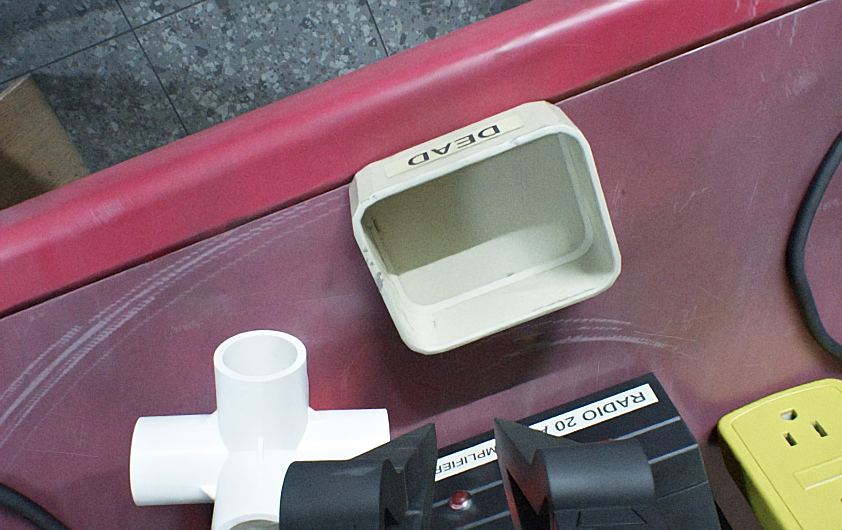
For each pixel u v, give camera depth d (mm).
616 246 295
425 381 350
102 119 1134
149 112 1137
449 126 299
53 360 326
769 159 320
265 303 324
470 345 344
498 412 362
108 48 1093
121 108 1130
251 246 312
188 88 1128
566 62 293
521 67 292
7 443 341
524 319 305
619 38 291
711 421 377
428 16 1119
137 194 300
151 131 1149
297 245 314
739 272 342
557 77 295
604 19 288
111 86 1115
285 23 1103
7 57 1084
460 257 321
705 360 361
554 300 306
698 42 295
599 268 310
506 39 291
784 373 369
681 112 307
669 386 365
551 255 325
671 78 300
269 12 1094
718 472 393
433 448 224
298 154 298
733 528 411
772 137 315
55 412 337
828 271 347
